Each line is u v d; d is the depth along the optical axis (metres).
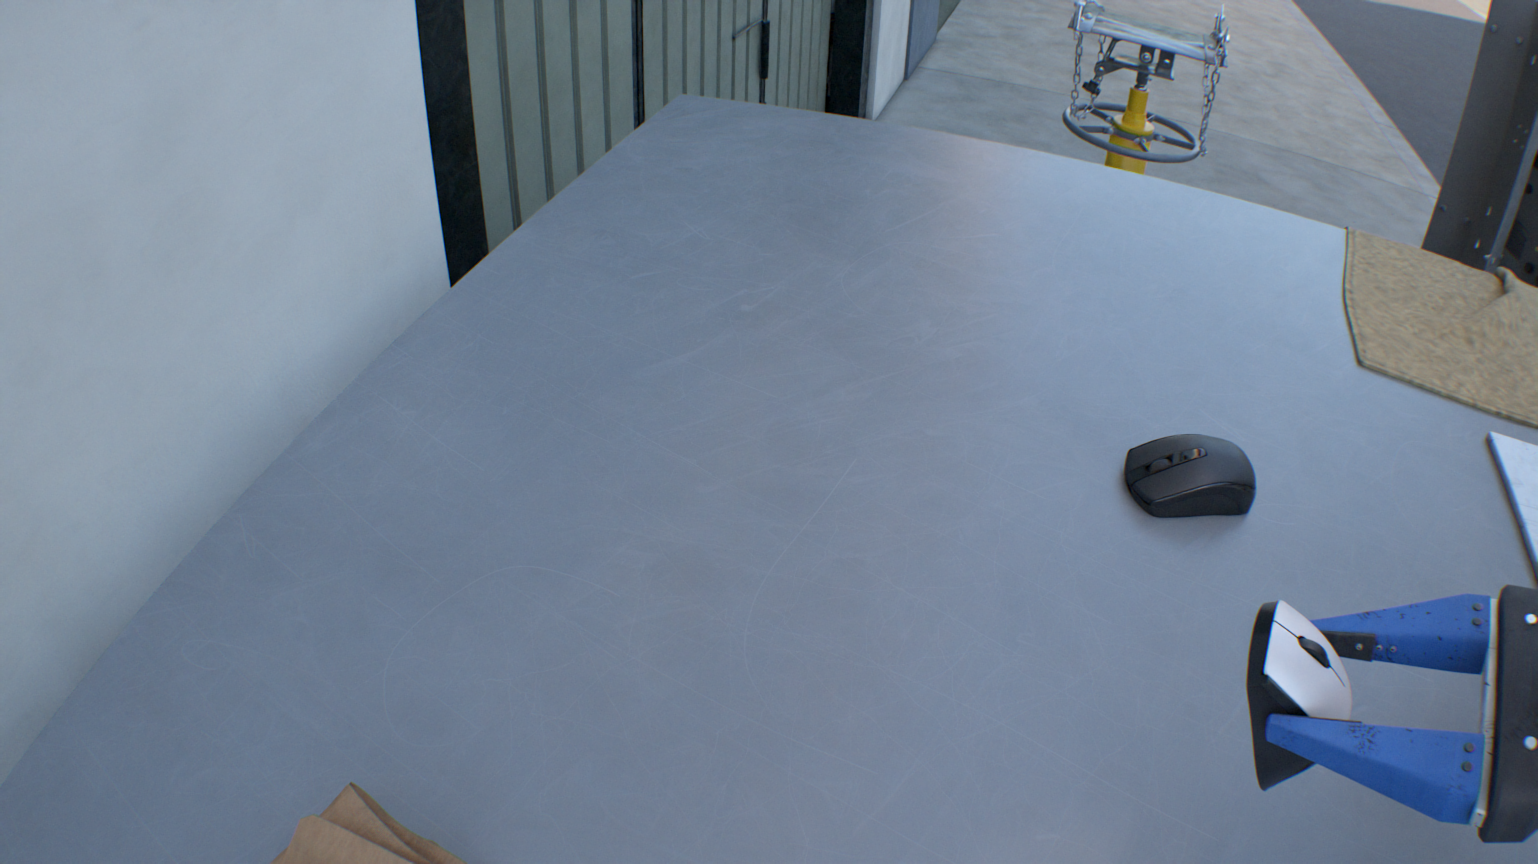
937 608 0.587
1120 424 0.734
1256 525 0.649
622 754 0.499
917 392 0.756
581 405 0.730
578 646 0.555
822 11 2.894
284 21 0.722
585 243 0.927
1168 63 1.904
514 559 0.606
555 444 0.694
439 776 0.479
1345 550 0.629
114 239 0.611
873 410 0.736
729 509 0.649
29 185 0.514
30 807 0.418
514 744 0.500
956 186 1.060
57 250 0.557
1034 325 0.840
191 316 0.718
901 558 0.619
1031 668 0.551
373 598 0.573
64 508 0.612
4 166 0.486
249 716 0.495
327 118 0.822
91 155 0.564
